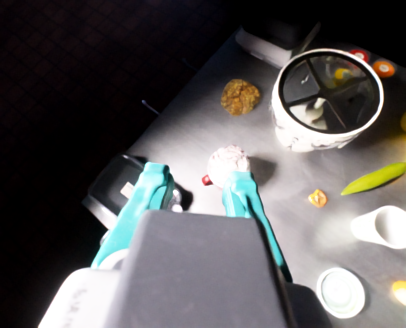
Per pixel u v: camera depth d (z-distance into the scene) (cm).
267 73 71.0
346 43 71.4
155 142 67.9
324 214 57.4
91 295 5.7
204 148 65.8
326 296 51.5
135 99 175.7
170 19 196.0
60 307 5.4
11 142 175.2
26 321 137.0
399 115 63.0
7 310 139.9
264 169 62.3
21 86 190.4
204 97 70.7
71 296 5.7
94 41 197.1
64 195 158.3
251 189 12.7
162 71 180.9
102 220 62.5
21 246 150.7
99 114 174.9
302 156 62.3
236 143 65.3
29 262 147.1
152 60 185.0
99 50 193.6
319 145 62.7
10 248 151.1
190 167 64.5
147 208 10.9
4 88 191.6
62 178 162.2
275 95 49.4
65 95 183.3
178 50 185.4
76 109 178.3
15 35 208.6
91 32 200.5
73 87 184.8
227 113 68.3
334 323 50.6
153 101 173.6
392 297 51.0
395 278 52.0
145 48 189.4
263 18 59.7
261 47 67.5
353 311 49.2
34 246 149.9
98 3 210.3
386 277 52.2
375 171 56.6
